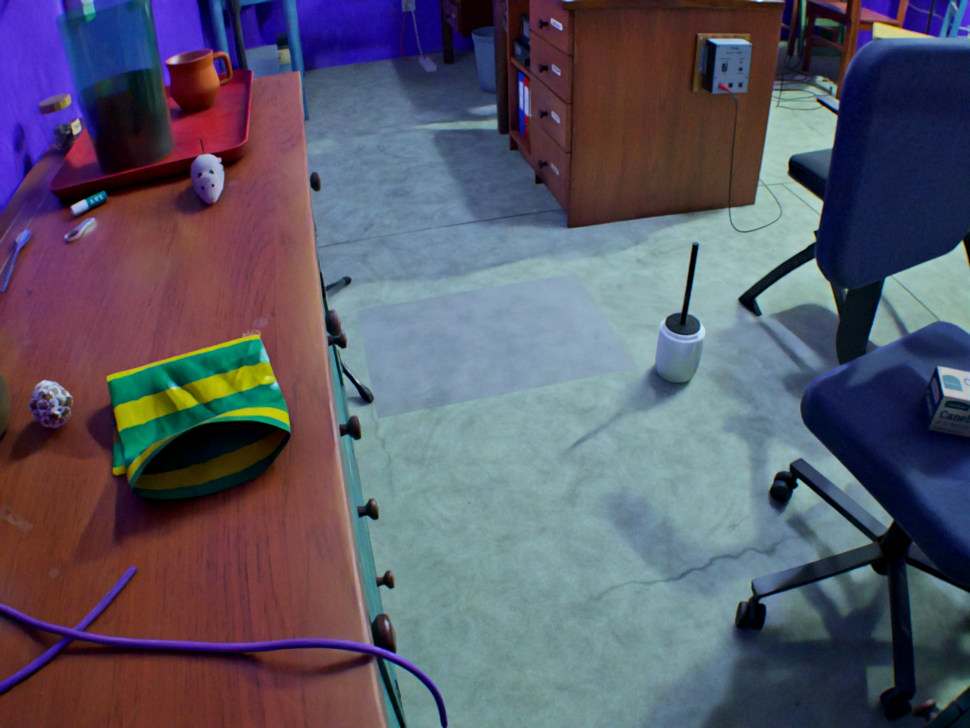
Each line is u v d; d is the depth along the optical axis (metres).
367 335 1.886
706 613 1.201
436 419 1.629
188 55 1.024
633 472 1.478
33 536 0.404
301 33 3.792
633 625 1.195
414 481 1.485
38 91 1.005
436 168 2.704
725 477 1.451
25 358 0.556
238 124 0.961
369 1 3.773
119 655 0.341
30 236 0.745
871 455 0.876
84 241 0.719
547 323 1.896
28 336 0.582
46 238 0.736
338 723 0.316
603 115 2.067
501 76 2.784
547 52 2.079
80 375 0.534
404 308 1.976
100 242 0.714
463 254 2.190
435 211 2.421
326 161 2.820
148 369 0.494
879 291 1.027
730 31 1.971
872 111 0.757
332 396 0.508
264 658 0.344
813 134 2.968
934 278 2.023
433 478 1.490
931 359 1.012
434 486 1.472
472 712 1.081
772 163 2.696
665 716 1.053
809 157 1.659
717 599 1.222
